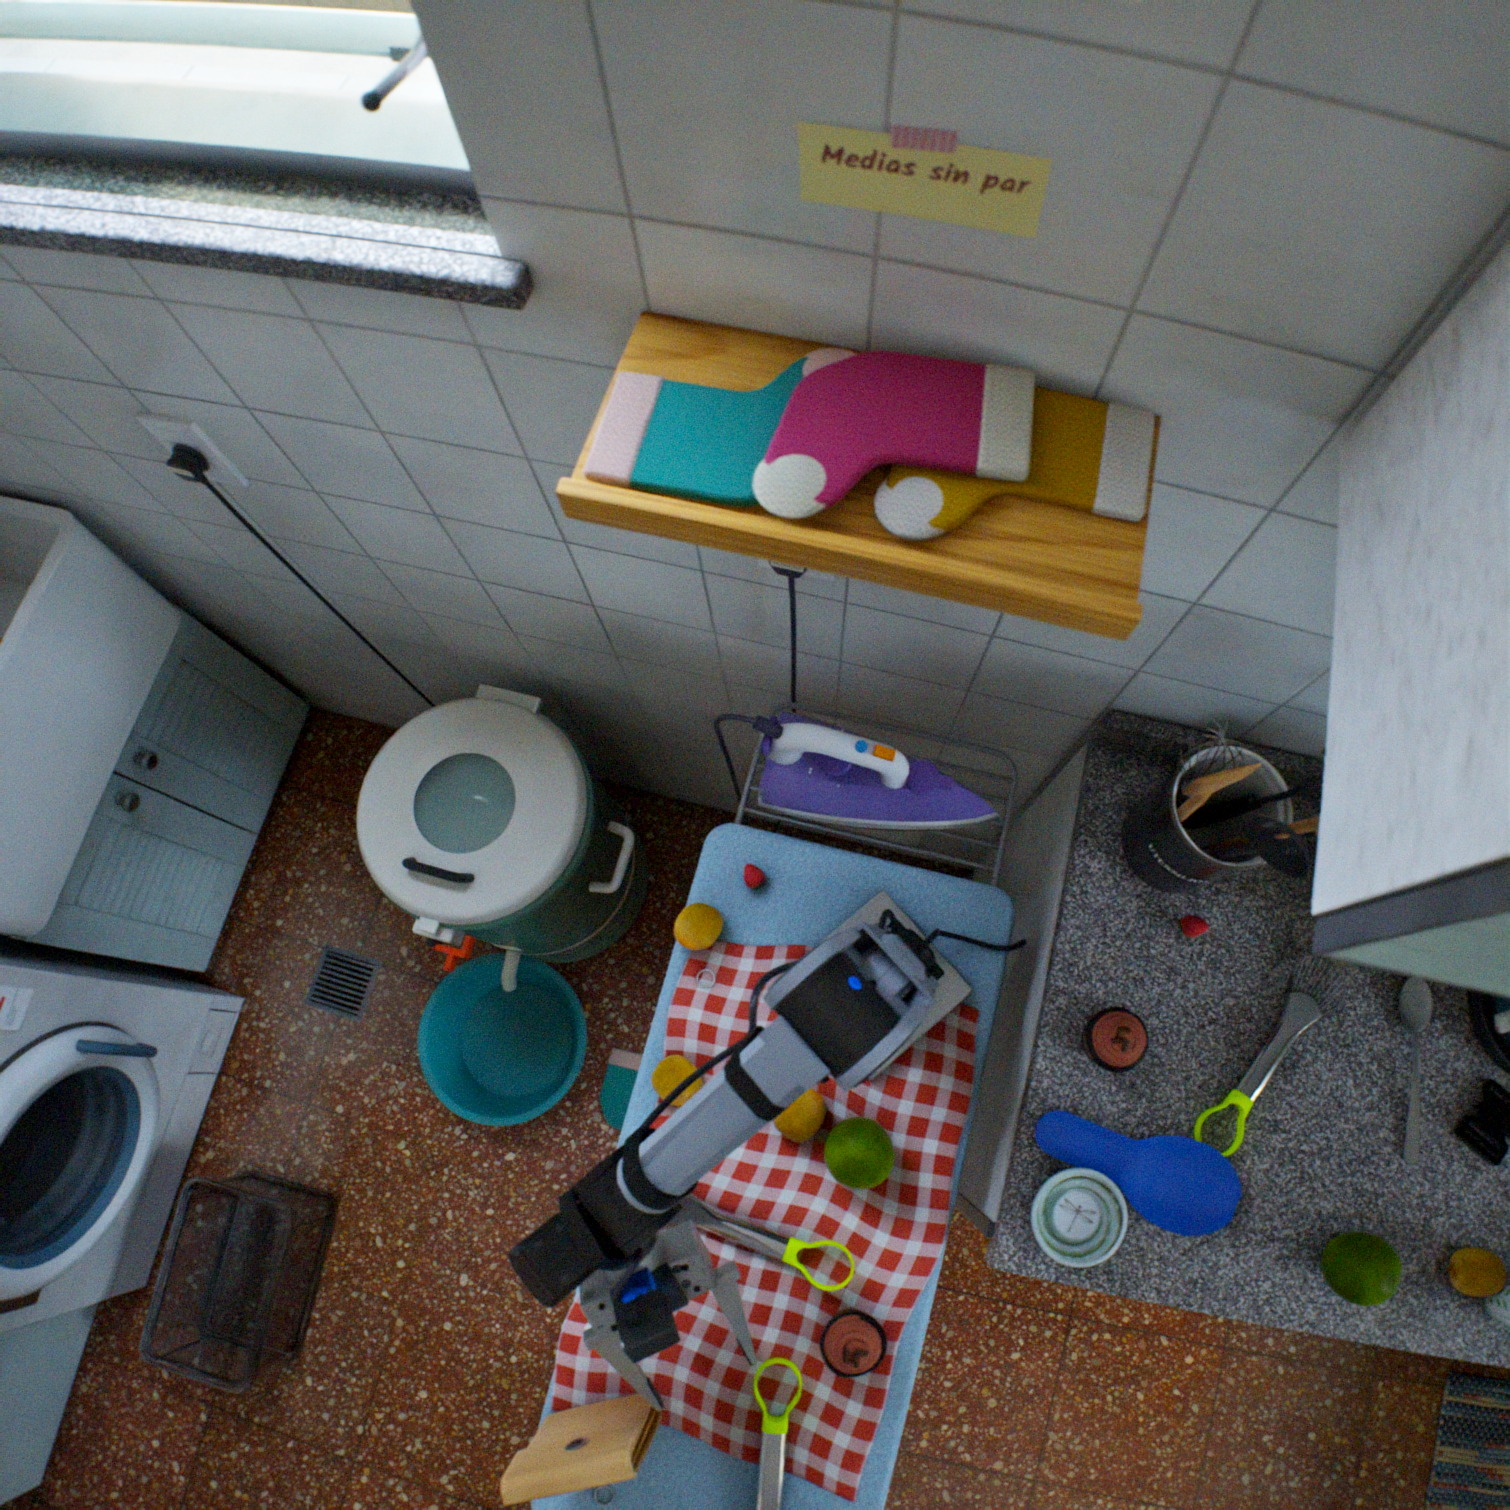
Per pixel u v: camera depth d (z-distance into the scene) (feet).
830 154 1.545
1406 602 1.422
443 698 5.573
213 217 2.031
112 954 4.948
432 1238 5.607
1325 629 2.536
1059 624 1.834
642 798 6.507
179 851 5.381
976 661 3.317
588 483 1.838
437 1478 5.155
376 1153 5.767
